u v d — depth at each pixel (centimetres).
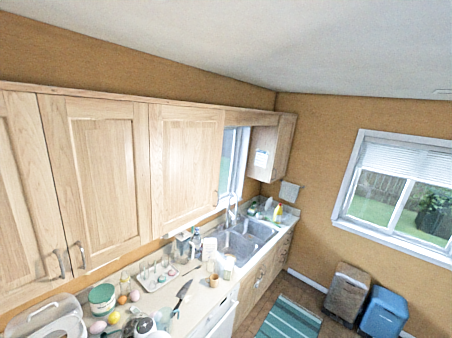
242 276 161.7
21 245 70.7
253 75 150.6
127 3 55.8
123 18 67.1
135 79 115.0
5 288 70.9
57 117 68.3
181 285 147.6
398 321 192.4
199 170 132.1
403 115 183.7
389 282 218.6
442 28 50.2
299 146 246.5
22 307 103.5
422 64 80.1
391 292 213.2
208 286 149.2
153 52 112.0
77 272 88.6
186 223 137.0
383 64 86.0
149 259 160.3
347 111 209.1
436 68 83.3
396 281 214.4
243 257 209.6
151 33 79.4
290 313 233.5
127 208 98.9
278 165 238.3
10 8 69.6
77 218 82.3
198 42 84.3
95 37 94.5
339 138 218.6
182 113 108.3
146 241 114.1
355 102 203.3
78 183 79.0
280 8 49.3
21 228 69.5
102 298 118.3
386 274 218.7
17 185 65.9
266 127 219.7
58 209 76.2
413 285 206.1
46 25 82.0
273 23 58.1
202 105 117.1
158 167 106.1
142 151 96.4
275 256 238.3
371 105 196.1
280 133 216.2
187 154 119.8
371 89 154.0
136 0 53.5
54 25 83.2
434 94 145.0
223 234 213.5
